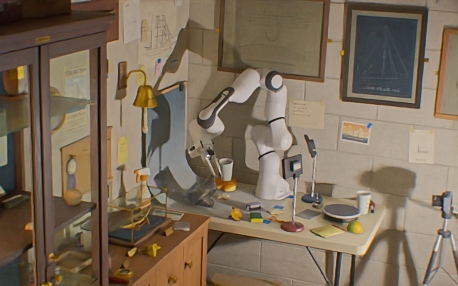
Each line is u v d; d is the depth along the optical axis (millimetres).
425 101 4006
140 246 3414
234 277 4426
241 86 3980
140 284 3143
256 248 4565
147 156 4020
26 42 2224
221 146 4487
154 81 4051
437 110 3977
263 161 4187
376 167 4186
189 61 4430
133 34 3754
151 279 3241
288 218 3952
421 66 3952
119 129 3751
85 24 2484
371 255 4318
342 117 4187
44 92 2347
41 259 2463
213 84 4411
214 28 4327
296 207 4114
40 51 2303
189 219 3753
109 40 3512
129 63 3760
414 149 4085
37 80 2316
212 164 4536
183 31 4319
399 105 4042
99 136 2734
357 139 4182
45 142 2388
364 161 4202
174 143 4330
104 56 2680
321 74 4153
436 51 3924
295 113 4275
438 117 3983
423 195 4129
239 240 4593
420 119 4038
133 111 3867
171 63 4212
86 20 2487
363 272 4360
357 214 3923
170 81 4242
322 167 4297
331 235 3736
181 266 3543
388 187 4189
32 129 2336
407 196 4166
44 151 2389
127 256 3301
